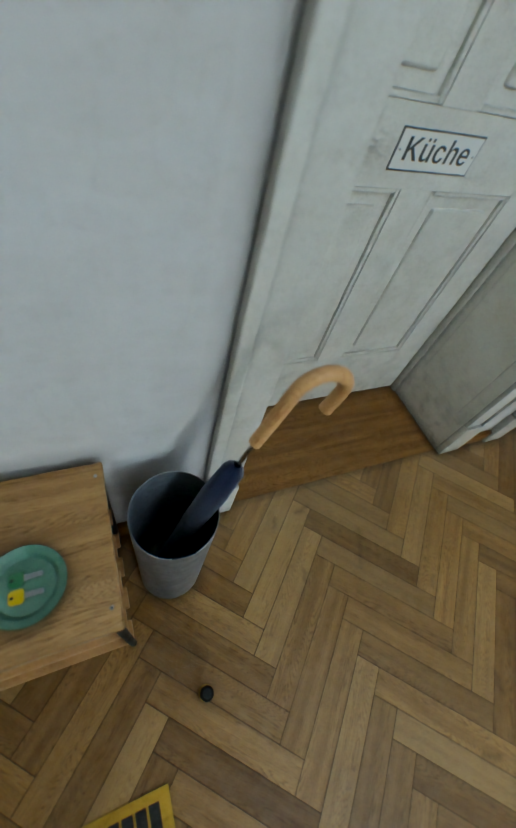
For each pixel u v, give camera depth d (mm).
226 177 384
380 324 1313
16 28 256
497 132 840
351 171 406
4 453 634
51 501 659
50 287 418
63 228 372
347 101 348
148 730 876
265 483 1312
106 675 919
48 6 253
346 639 1076
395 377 1686
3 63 267
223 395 690
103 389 585
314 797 866
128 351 537
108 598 590
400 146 787
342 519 1295
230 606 1065
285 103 340
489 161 897
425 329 1432
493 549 1348
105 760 832
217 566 1121
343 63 322
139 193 369
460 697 1049
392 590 1186
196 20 282
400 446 1537
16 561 589
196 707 918
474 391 1346
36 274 401
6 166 316
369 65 330
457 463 1552
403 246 1037
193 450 856
